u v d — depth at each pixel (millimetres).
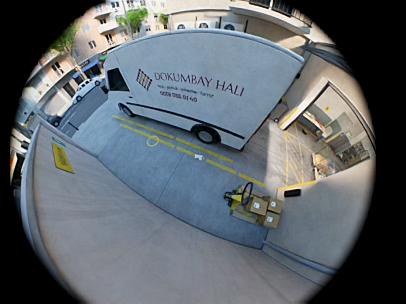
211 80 1131
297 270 506
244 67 788
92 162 1935
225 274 607
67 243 186
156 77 1389
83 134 3250
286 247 1023
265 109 1111
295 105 2175
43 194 232
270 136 2940
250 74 826
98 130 3250
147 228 992
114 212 875
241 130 1708
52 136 916
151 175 2421
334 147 2608
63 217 293
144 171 2467
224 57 781
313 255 450
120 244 508
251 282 480
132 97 2170
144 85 1652
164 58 1016
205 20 1643
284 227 1364
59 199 365
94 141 2997
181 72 1173
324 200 760
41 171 313
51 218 196
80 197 628
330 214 548
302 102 1817
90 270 167
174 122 2498
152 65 1171
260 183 2280
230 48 659
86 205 612
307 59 1139
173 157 2628
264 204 1668
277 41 1339
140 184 2319
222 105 1437
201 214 2030
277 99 893
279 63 539
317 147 2792
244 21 1243
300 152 2669
